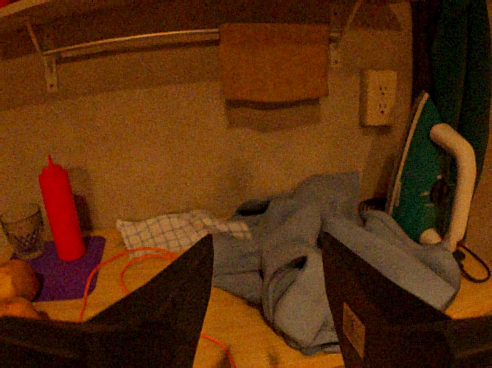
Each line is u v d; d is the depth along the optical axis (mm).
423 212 542
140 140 661
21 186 643
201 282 107
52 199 530
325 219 525
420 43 644
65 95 600
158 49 605
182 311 91
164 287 88
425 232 555
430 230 553
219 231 623
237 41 558
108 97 619
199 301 106
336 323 104
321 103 699
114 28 575
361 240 470
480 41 602
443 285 387
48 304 464
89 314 450
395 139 759
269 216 582
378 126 740
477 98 652
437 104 684
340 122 721
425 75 673
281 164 731
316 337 374
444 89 667
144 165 680
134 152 667
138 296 84
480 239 943
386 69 695
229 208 746
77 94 605
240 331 423
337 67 671
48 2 381
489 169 851
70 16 547
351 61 677
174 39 604
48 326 51
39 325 51
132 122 645
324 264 119
